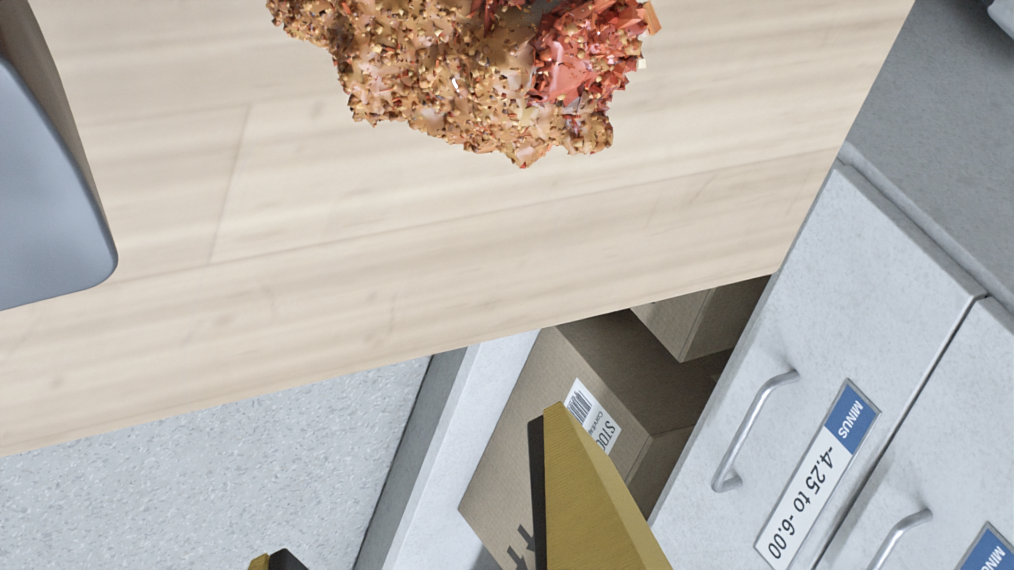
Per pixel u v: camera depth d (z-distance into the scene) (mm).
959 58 1674
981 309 1397
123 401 384
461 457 2077
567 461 149
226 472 2016
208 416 1930
